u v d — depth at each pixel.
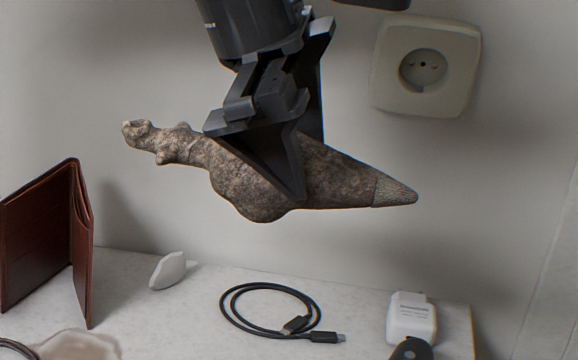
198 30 0.871
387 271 0.960
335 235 0.953
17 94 0.953
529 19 0.790
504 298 0.943
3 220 0.877
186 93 0.909
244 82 0.595
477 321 0.965
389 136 0.881
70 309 0.939
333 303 0.945
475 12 0.799
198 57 0.886
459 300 0.957
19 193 0.882
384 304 0.943
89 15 0.889
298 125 0.702
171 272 0.952
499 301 0.946
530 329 0.947
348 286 0.965
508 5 0.788
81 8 0.887
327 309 0.938
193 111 0.917
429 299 0.949
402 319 0.881
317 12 0.835
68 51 0.914
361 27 0.832
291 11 0.607
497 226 0.903
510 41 0.804
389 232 0.936
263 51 0.613
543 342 0.951
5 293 0.924
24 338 0.908
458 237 0.920
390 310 0.898
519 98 0.830
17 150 0.989
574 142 0.838
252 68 0.607
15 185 1.013
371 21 0.827
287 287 0.959
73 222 0.915
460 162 0.877
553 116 0.830
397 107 0.845
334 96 0.874
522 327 0.952
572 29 0.785
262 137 0.634
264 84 0.597
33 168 0.996
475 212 0.901
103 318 0.929
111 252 1.009
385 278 0.965
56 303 0.946
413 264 0.948
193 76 0.897
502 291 0.939
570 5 0.774
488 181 0.880
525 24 0.793
